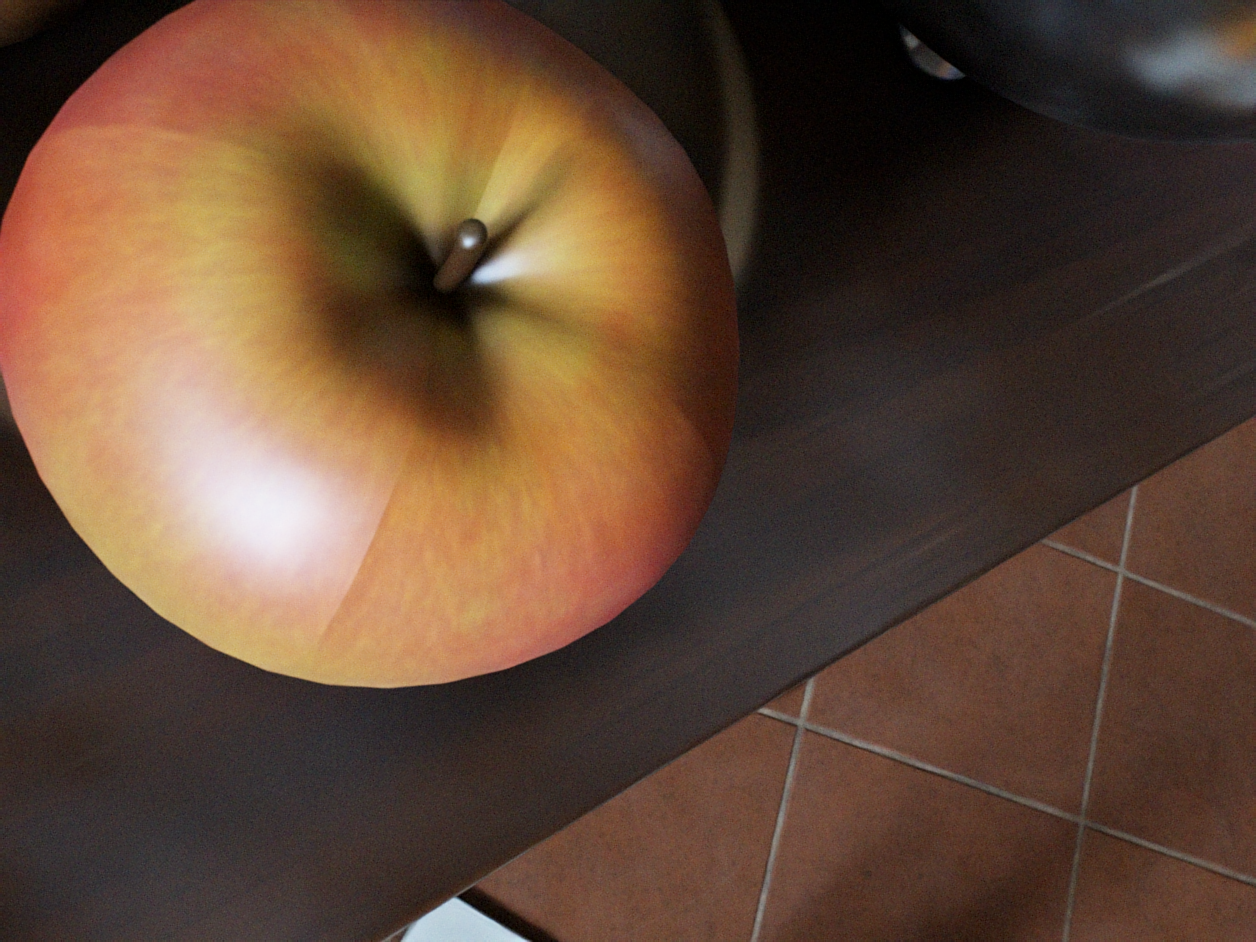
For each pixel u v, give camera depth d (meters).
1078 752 1.377
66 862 0.158
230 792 0.166
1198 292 0.236
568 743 0.181
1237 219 0.242
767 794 1.248
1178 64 0.173
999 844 1.325
